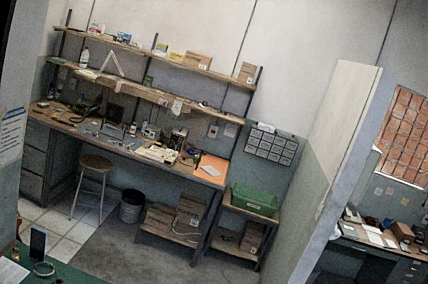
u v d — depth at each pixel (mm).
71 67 3140
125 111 3463
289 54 3130
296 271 2290
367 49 3015
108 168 3096
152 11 3187
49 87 3365
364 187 2094
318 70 3130
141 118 3460
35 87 3297
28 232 2745
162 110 3411
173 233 3175
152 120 3450
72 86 3438
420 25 2873
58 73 3465
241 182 3507
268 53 3153
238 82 3001
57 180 3345
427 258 2858
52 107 3258
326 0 2955
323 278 3494
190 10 3142
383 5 2885
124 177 3665
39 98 3447
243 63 2995
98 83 3145
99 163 3128
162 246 3248
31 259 1329
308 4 2988
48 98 3394
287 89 3214
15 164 1273
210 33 3175
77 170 3696
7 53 1006
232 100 3309
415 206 3327
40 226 2883
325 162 2485
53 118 2937
